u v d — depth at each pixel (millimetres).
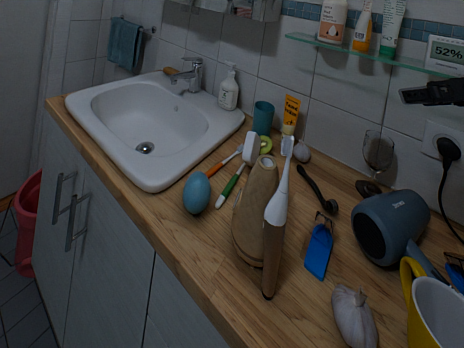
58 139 678
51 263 654
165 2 1123
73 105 678
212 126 678
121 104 845
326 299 334
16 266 897
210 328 328
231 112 773
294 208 473
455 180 506
